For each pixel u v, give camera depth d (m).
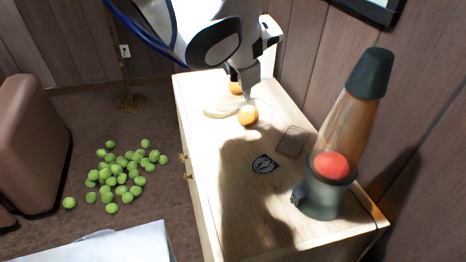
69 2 1.934
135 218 1.486
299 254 0.572
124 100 2.305
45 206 1.386
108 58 2.280
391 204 0.618
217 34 0.398
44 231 1.416
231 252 0.554
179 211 1.525
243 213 0.623
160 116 2.178
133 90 2.458
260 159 0.752
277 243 0.571
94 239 0.604
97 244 0.595
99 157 1.823
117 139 1.961
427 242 0.541
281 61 1.045
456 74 0.431
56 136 1.604
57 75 2.257
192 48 0.400
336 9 0.682
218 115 0.873
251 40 0.481
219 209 0.630
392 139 0.581
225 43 0.417
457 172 0.458
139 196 1.595
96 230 1.427
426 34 0.467
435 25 0.450
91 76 2.344
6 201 1.392
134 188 1.561
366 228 0.602
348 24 0.650
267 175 0.711
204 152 0.769
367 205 0.647
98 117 2.149
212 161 0.744
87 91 2.418
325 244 0.575
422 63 0.484
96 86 2.409
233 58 0.518
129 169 1.704
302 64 0.893
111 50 2.242
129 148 1.895
